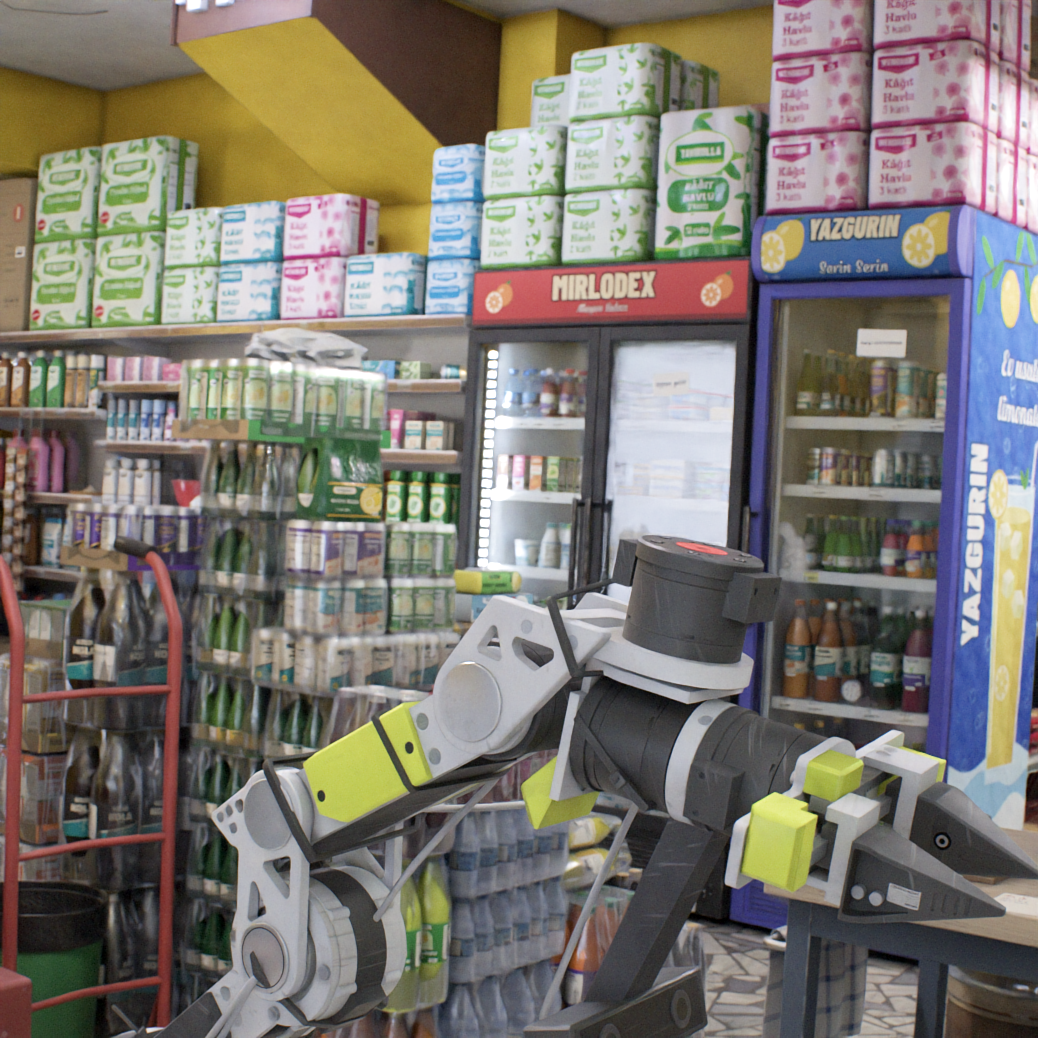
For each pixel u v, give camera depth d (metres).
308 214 6.118
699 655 0.725
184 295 6.545
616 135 5.235
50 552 7.072
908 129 4.611
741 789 0.706
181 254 6.572
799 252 4.767
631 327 5.172
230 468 3.629
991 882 2.036
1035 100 4.863
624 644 0.732
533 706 0.753
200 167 7.065
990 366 4.665
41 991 3.311
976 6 4.504
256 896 0.870
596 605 0.822
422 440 5.766
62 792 3.717
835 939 2.068
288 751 3.454
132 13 6.184
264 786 0.858
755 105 5.462
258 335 3.727
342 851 0.852
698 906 5.010
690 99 5.358
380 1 5.543
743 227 4.968
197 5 5.609
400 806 0.845
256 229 6.305
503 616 0.764
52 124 7.284
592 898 0.823
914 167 4.594
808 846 0.640
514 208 5.475
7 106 7.095
